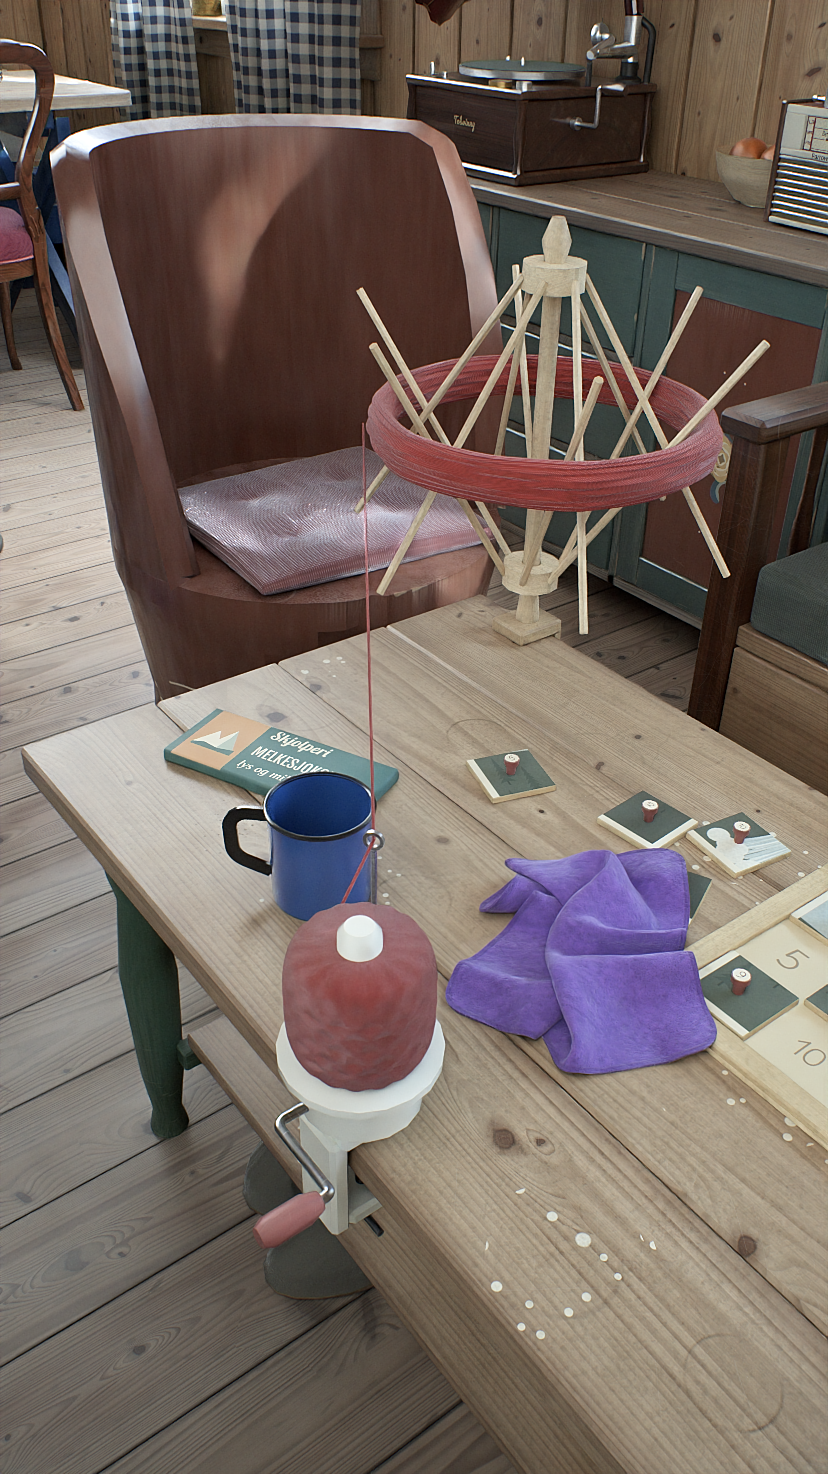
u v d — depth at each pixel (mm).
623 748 1121
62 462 3057
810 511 1698
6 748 1982
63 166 1375
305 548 1537
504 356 1094
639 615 2424
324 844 869
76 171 1380
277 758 1073
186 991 1535
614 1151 746
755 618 1662
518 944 895
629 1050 811
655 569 2246
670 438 2121
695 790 1068
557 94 2226
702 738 1138
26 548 2626
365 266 1739
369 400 1839
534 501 1045
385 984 669
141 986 1208
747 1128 763
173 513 1492
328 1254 1180
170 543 1492
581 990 826
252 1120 1181
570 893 906
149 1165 1317
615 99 2329
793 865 983
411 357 1771
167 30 3632
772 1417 613
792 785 1077
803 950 894
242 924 911
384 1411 1102
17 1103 1383
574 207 2107
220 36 3593
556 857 985
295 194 1699
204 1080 1416
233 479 1741
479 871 969
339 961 683
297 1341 1155
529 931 906
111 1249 1232
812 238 1924
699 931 915
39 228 3177
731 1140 755
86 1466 1057
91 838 1005
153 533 1489
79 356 3824
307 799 940
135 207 1575
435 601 1556
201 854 979
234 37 3361
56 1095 1393
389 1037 677
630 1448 599
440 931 909
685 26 2339
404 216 1680
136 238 1590
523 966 876
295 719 1151
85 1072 1423
